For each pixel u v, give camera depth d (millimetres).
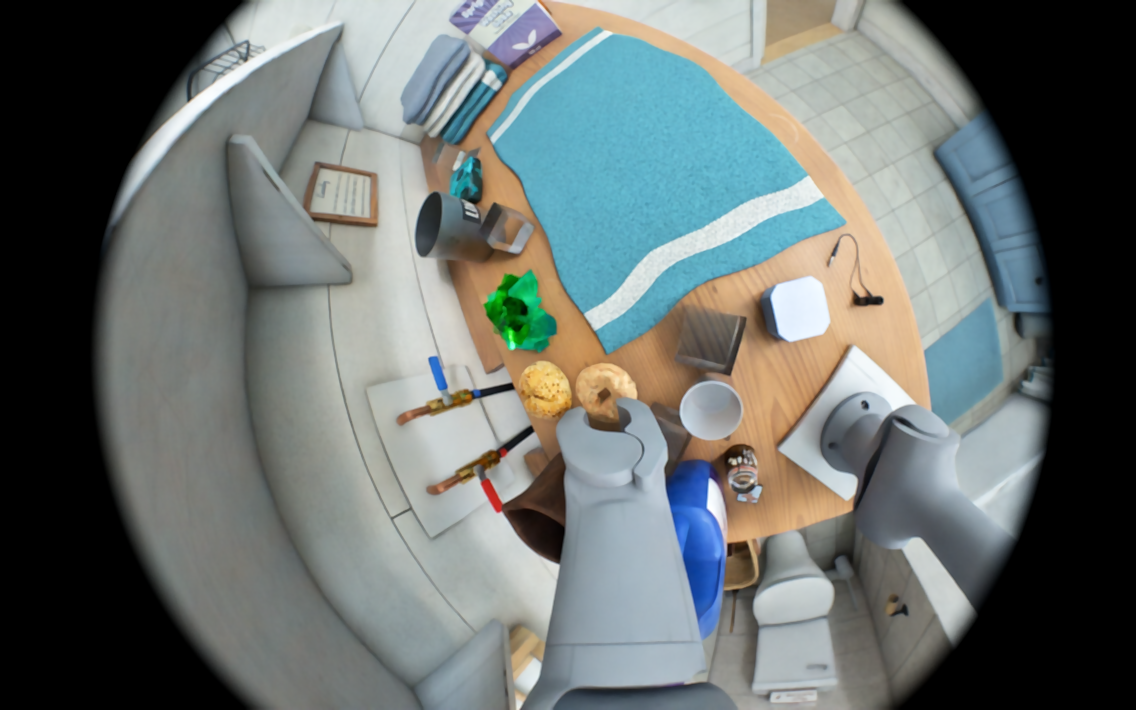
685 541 167
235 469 68
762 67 466
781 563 624
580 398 338
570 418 196
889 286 116
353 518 195
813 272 172
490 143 392
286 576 66
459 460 350
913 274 361
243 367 130
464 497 325
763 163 169
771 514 221
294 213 143
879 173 344
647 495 107
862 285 138
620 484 116
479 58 261
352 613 116
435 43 233
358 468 234
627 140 249
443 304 479
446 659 150
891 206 358
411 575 209
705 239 230
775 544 785
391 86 330
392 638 128
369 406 278
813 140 126
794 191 158
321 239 205
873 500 79
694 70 165
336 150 314
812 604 383
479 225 360
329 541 153
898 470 64
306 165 244
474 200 411
